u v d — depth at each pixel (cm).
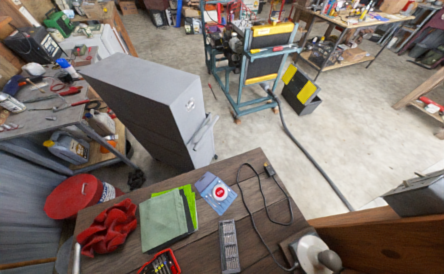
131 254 50.9
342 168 165.4
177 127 76.7
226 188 64.8
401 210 32.1
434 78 184.7
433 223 27.3
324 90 251.9
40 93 100.6
